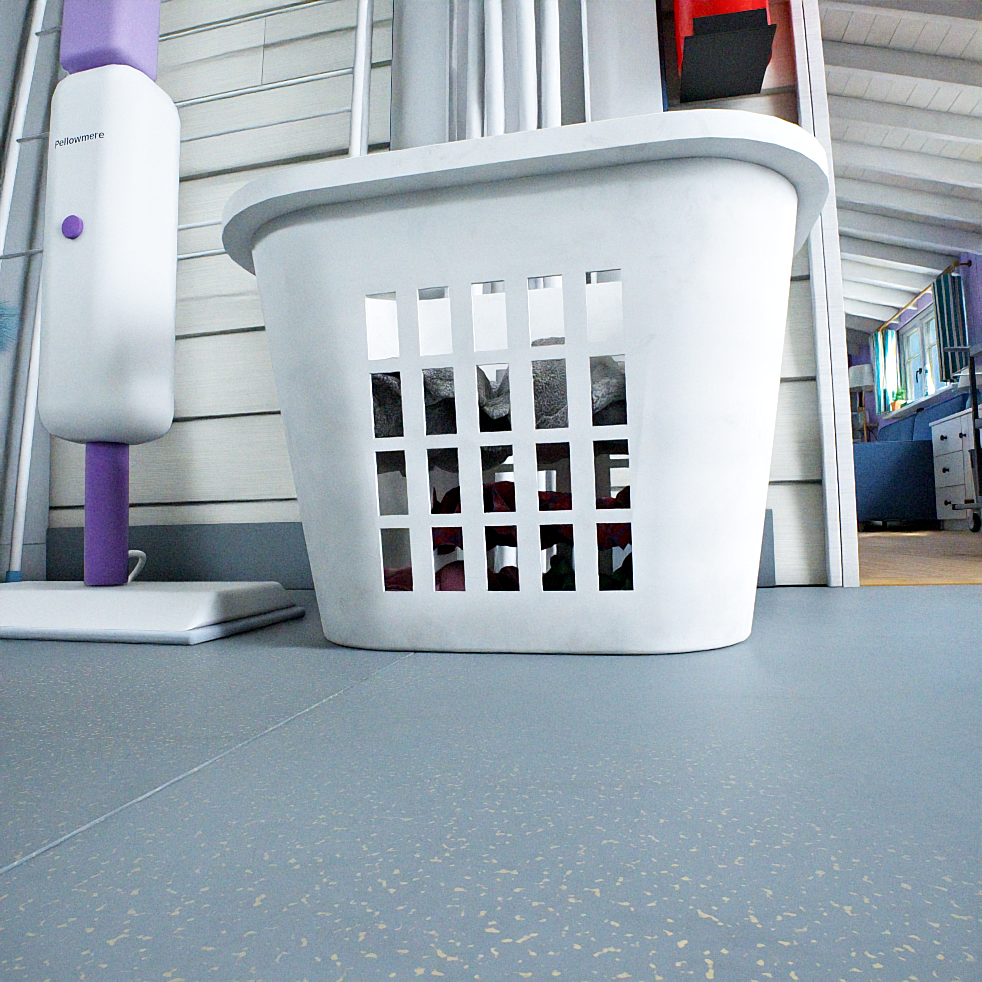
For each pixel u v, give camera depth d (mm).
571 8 858
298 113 1006
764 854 157
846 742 236
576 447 407
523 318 408
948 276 4607
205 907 139
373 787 207
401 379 427
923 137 3593
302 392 452
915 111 3380
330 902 141
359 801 196
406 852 164
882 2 2685
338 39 997
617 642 411
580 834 172
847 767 212
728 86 841
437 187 411
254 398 992
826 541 804
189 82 1050
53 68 1074
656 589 406
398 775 217
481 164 388
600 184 392
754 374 408
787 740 241
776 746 235
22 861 160
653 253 389
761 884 144
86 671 391
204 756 238
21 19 1011
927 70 3005
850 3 2715
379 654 436
